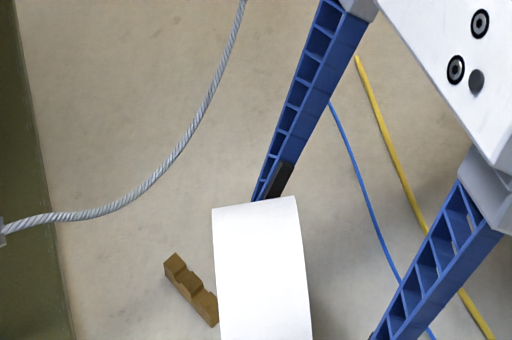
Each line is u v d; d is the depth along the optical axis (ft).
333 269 1.647
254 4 2.063
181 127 1.872
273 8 2.050
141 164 1.825
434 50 1.167
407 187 1.722
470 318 1.563
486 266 1.620
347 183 1.754
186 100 1.913
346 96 1.881
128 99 1.930
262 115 1.871
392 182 1.746
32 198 1.656
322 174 1.771
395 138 1.807
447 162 1.761
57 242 1.696
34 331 1.495
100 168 1.829
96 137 1.877
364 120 1.840
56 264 1.573
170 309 1.628
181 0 2.093
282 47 1.977
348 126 1.835
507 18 1.087
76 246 1.724
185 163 1.817
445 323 1.563
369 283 1.623
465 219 1.225
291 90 1.468
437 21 1.170
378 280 1.625
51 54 2.031
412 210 1.704
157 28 2.046
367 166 1.773
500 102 1.079
